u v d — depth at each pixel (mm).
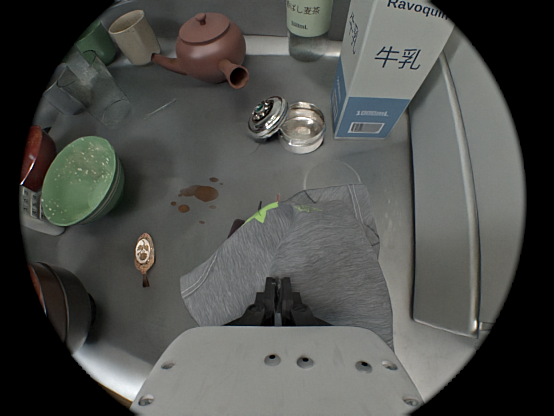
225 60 283
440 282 175
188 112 324
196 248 256
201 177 286
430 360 200
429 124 229
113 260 258
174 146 305
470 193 157
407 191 262
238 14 339
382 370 70
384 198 261
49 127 600
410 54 165
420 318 192
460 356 196
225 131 307
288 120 304
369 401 56
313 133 295
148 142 311
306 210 198
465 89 166
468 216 154
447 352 200
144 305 238
